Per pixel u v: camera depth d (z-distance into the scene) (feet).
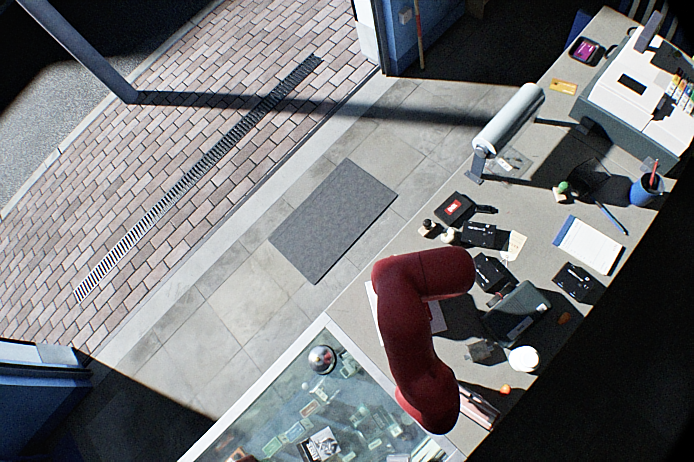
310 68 8.864
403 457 2.804
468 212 3.532
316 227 7.243
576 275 2.999
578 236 3.155
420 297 1.895
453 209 3.523
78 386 6.904
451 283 1.824
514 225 3.375
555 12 7.706
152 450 6.466
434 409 1.783
